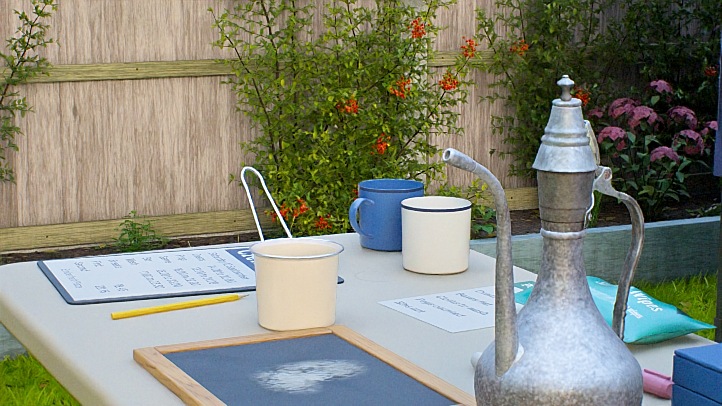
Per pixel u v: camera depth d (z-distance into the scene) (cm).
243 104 456.1
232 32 481.8
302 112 470.9
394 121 467.5
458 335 155.6
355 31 499.8
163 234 433.0
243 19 457.3
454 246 181.9
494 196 111.3
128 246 431.2
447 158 108.7
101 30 463.7
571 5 500.5
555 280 114.8
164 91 475.5
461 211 181.7
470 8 516.6
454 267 182.5
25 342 162.3
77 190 468.5
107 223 471.1
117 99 469.1
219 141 485.4
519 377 112.8
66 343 152.0
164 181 480.2
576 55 534.4
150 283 175.8
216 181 487.2
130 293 171.1
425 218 181.0
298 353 145.9
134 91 471.3
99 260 187.7
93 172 469.3
